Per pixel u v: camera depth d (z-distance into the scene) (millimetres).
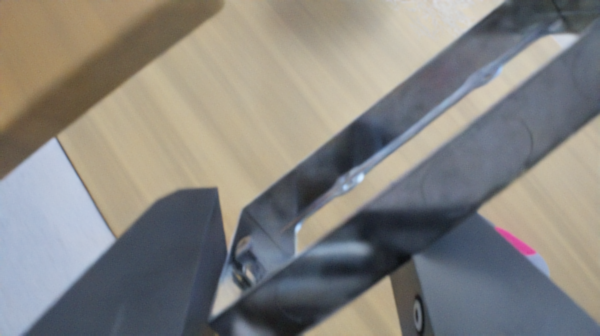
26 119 104
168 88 518
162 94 517
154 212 113
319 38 510
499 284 89
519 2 152
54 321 85
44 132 112
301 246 463
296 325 101
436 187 94
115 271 96
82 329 83
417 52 494
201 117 506
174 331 82
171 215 112
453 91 159
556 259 432
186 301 88
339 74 498
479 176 93
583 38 87
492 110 90
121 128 514
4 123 102
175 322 84
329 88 496
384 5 510
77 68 103
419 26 500
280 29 518
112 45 104
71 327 83
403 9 507
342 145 164
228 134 498
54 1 107
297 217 170
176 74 520
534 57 478
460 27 495
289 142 488
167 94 516
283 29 518
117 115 518
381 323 439
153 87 520
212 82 513
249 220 166
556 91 89
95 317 85
